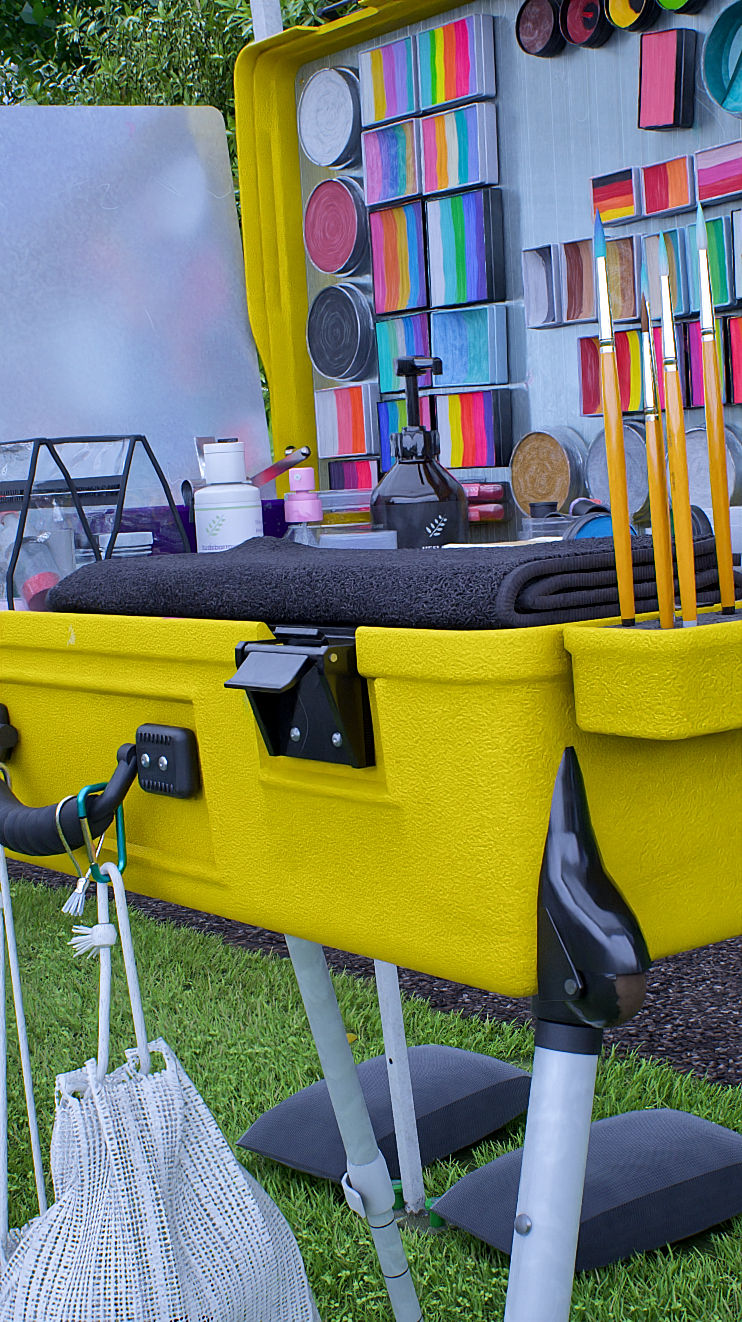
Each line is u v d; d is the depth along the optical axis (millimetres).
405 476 1241
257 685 796
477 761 742
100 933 952
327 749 816
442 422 1377
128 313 1446
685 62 1165
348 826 820
